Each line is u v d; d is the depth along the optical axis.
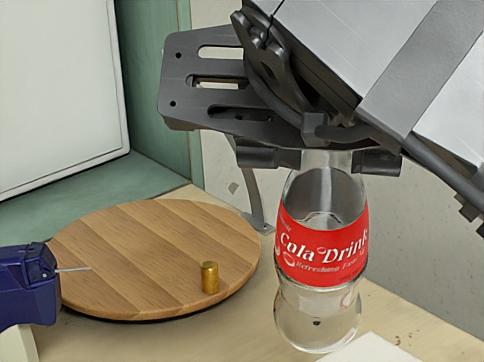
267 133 0.514
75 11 1.070
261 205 1.024
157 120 1.134
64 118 1.102
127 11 1.109
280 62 0.415
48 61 1.069
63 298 0.892
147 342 0.874
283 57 0.410
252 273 0.921
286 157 0.585
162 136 1.136
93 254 0.950
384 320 0.884
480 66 0.393
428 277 1.377
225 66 0.525
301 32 0.397
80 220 1.005
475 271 1.306
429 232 1.347
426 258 1.368
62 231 0.989
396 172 0.549
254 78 0.456
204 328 0.888
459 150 0.387
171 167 1.143
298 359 0.844
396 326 0.876
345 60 0.394
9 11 1.023
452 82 0.392
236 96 0.521
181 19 1.045
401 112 0.384
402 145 0.384
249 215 1.046
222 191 1.348
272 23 0.404
